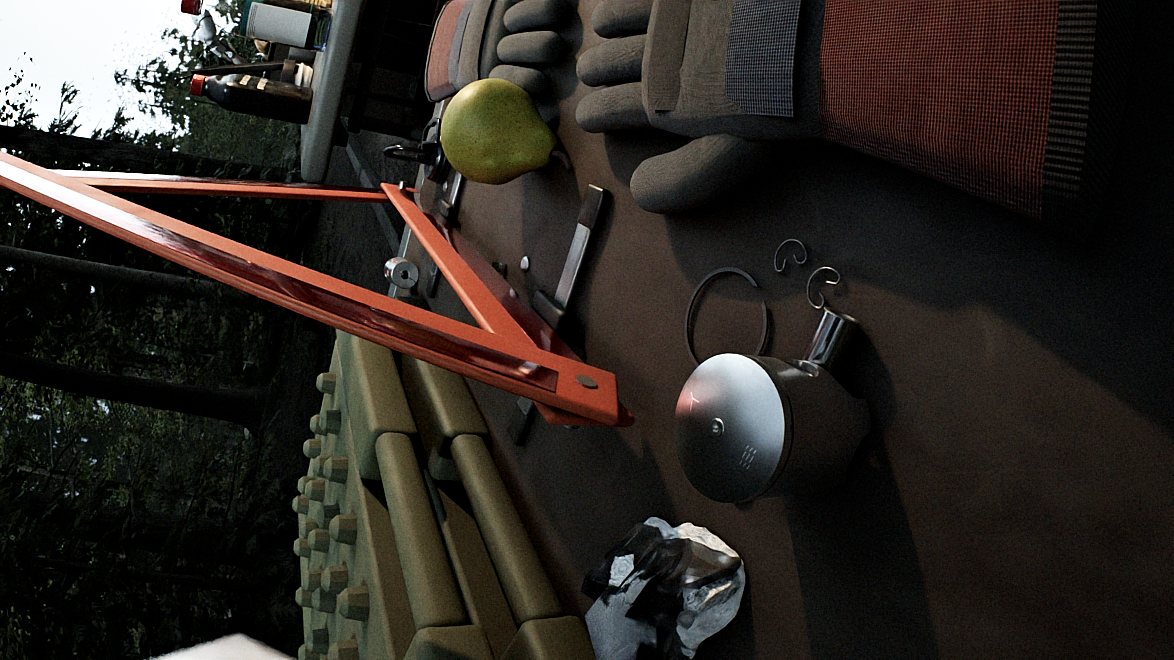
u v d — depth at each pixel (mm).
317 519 388
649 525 196
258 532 2971
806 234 157
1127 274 62
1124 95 62
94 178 379
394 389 393
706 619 151
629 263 253
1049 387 76
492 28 412
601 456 244
